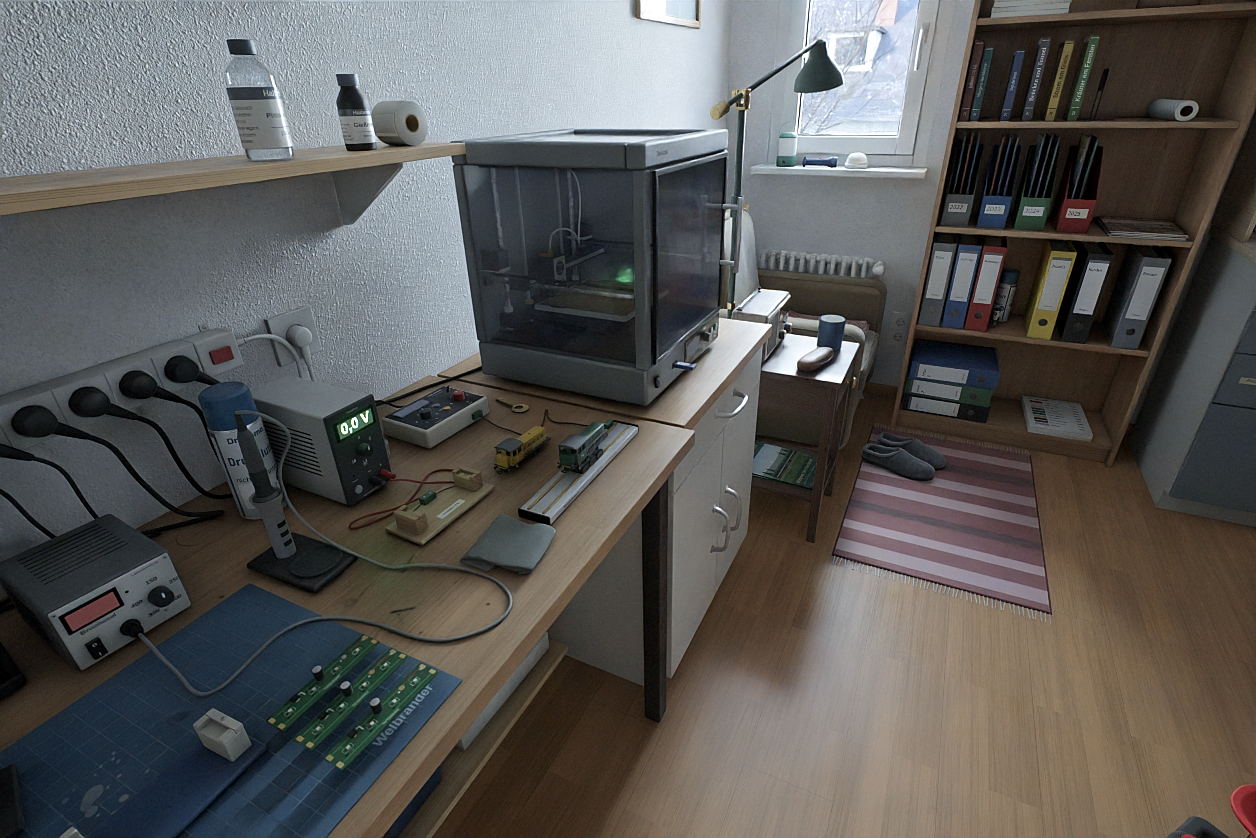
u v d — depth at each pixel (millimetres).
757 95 2684
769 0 2515
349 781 566
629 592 1426
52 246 769
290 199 1032
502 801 1306
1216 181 1922
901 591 1826
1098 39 1921
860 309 2611
